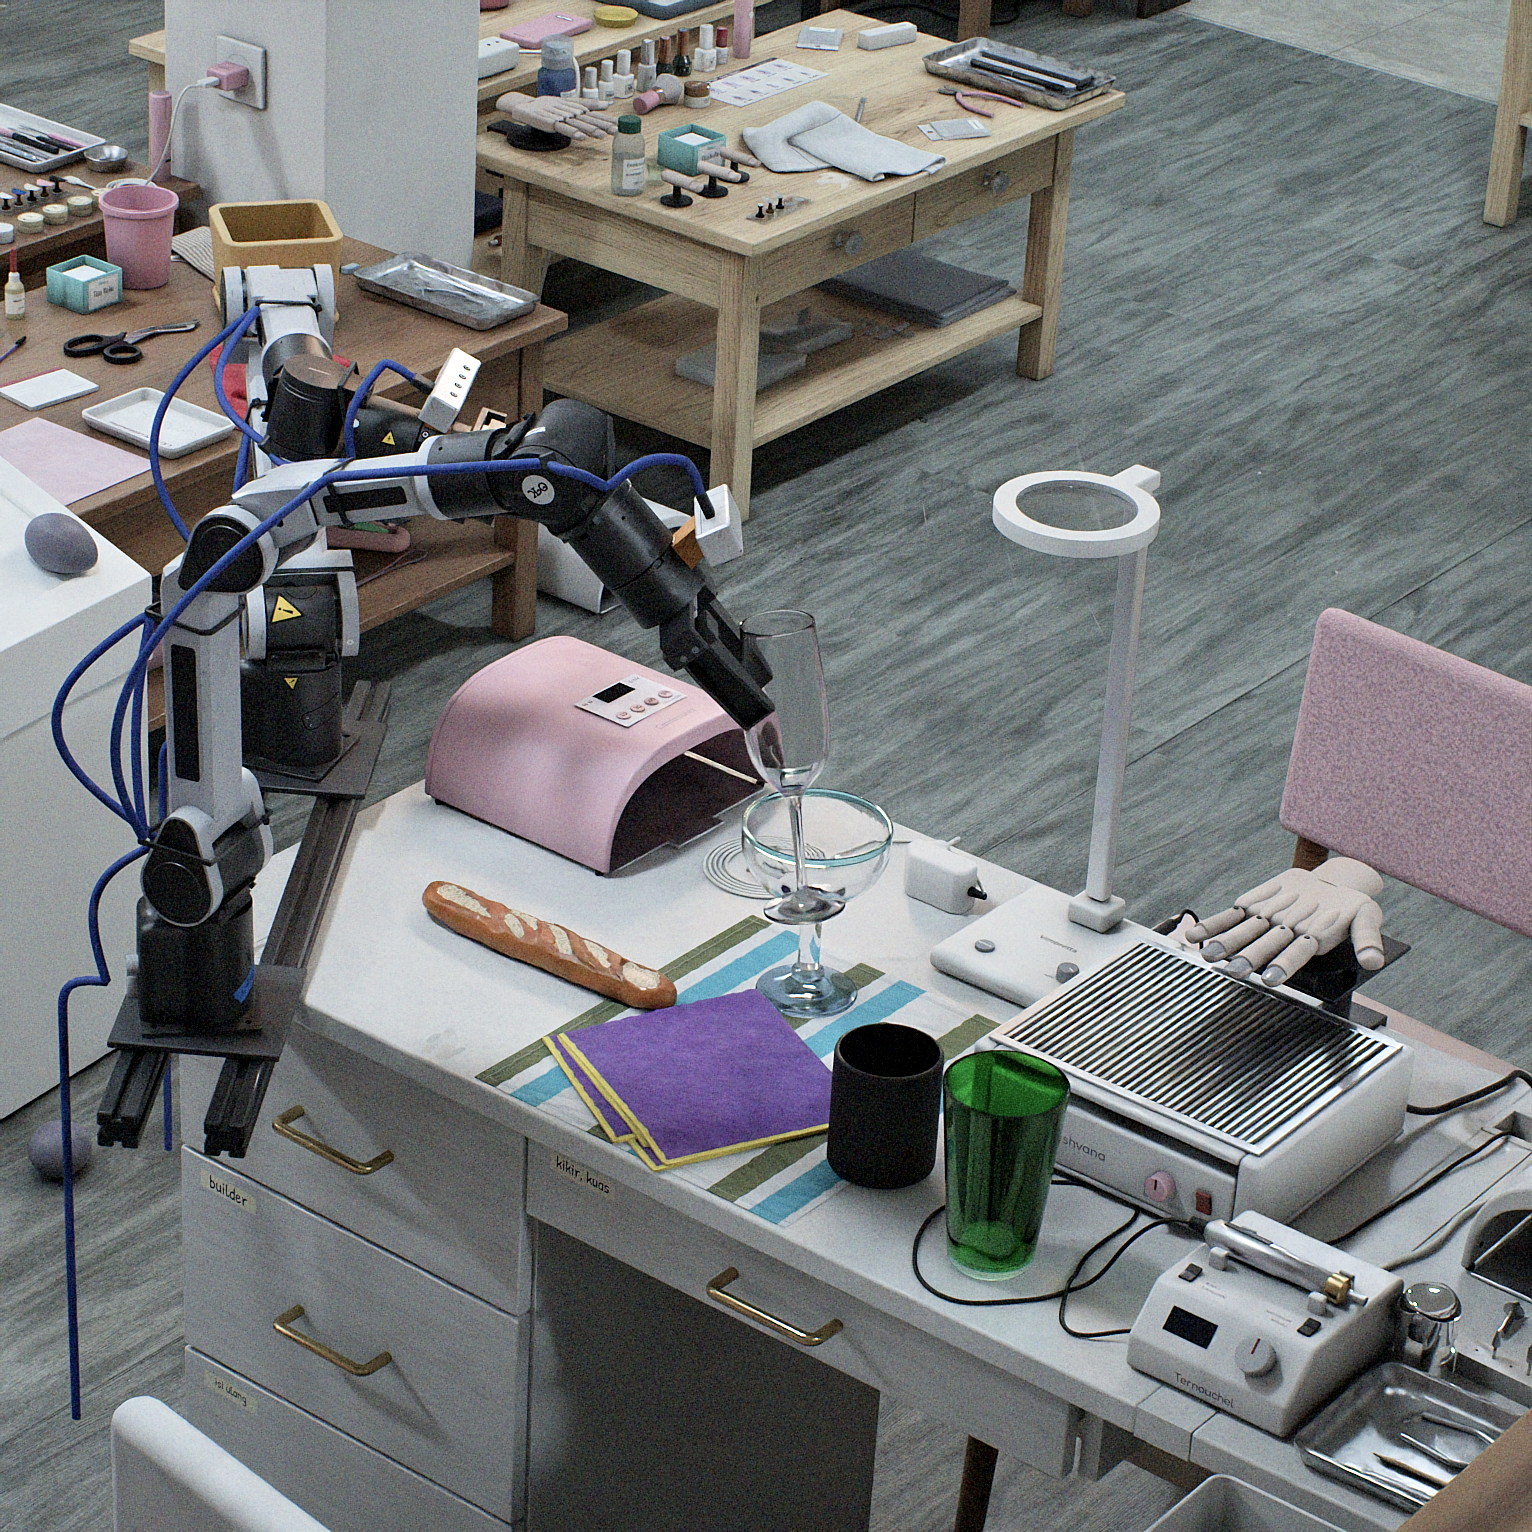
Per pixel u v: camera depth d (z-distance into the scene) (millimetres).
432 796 3602
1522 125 7060
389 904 3451
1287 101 7663
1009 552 5902
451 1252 3335
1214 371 6519
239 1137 3104
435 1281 3360
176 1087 4591
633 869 3523
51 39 7610
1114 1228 3096
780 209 5752
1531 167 7428
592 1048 3256
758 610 5699
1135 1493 4054
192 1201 3523
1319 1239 3097
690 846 3562
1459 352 6646
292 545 3018
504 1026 3296
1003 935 3417
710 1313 3541
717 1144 3155
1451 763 3784
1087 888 3432
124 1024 3199
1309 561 5930
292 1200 3446
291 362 3378
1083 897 3438
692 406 5988
